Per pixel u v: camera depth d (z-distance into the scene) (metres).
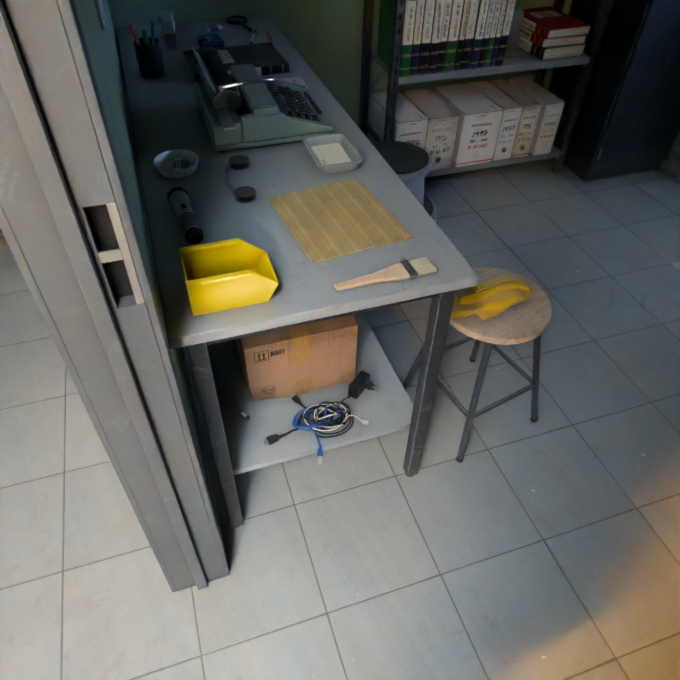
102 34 1.237
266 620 1.359
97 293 0.745
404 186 1.355
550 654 1.316
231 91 1.426
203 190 1.326
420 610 1.381
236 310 1.027
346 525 1.536
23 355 1.967
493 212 2.679
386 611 1.378
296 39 2.459
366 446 1.721
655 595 1.416
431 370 1.319
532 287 1.566
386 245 1.180
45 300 0.742
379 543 1.501
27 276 0.712
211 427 1.205
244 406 1.543
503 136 2.701
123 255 0.734
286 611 1.375
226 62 1.847
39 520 1.531
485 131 2.643
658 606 1.397
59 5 0.536
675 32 2.443
